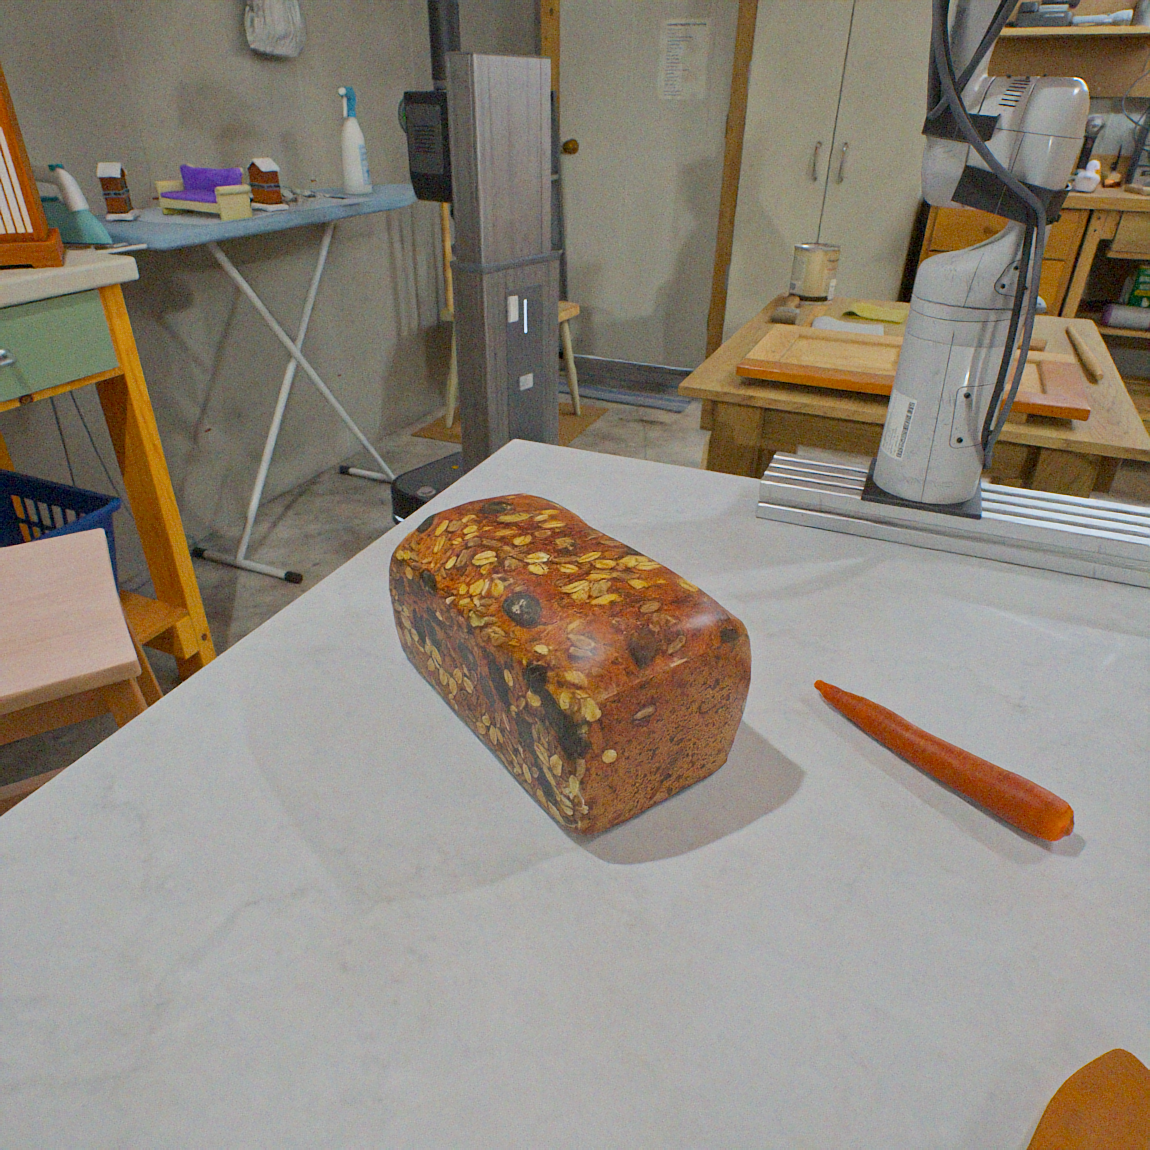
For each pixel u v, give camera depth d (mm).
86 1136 328
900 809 485
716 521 813
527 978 389
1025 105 592
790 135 2978
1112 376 1481
